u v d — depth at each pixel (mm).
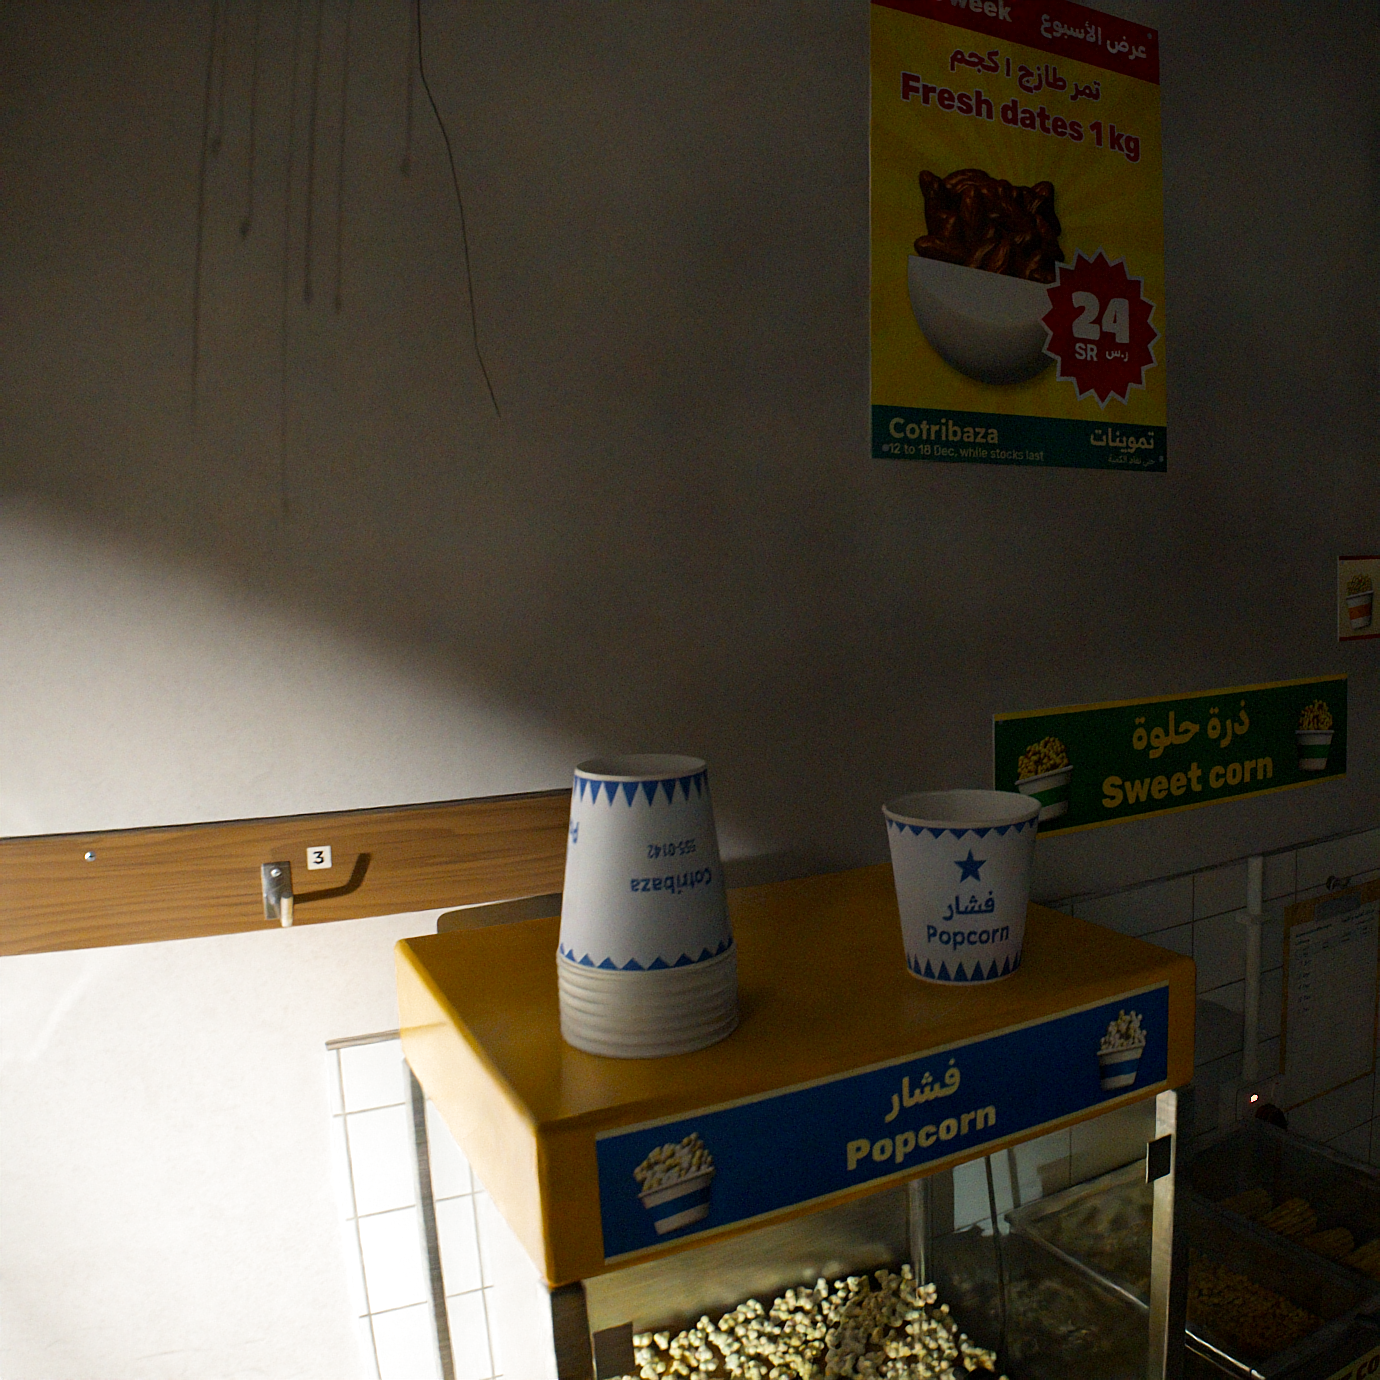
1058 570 1424
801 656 1241
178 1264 906
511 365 1079
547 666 1098
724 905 799
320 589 990
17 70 849
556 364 1102
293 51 969
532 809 1072
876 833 1290
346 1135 986
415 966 913
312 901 967
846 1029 798
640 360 1146
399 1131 1011
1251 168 1610
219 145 939
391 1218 1004
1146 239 1497
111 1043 889
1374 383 1755
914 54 1309
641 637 1148
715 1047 767
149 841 898
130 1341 878
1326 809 1698
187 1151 918
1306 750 1667
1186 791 1537
